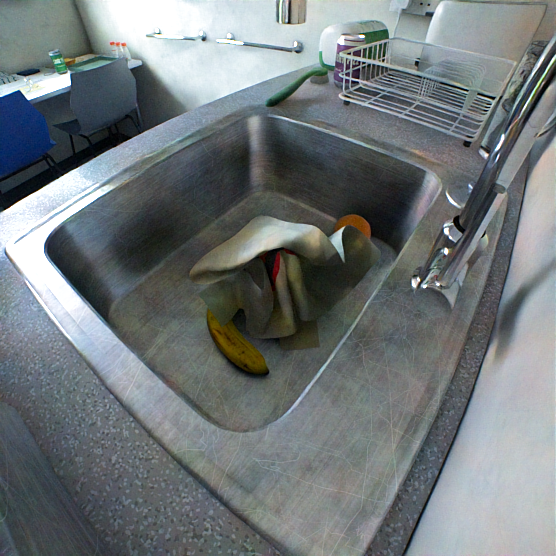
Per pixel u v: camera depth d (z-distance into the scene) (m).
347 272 0.507
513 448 0.135
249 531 0.178
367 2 0.863
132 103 1.687
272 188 0.685
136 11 1.455
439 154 0.489
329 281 0.519
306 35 1.056
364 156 0.509
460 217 0.237
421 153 0.488
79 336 0.266
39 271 0.319
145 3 1.385
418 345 0.263
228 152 0.571
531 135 0.166
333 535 0.174
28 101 1.220
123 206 0.444
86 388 0.239
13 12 1.533
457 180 0.434
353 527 0.176
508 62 0.583
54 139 2.035
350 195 0.574
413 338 0.268
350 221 0.528
